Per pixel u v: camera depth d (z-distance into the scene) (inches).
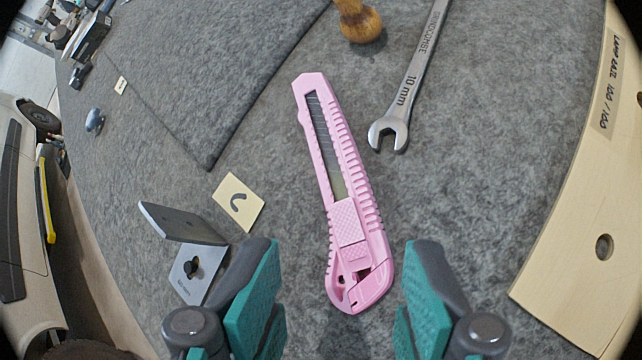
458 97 6.67
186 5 13.31
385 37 7.88
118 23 19.59
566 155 5.24
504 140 6.00
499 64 6.32
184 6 13.39
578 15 5.32
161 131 11.42
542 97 5.70
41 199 68.10
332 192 7.12
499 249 5.60
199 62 11.03
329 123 7.47
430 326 2.85
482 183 6.06
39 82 143.32
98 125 14.79
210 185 9.41
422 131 6.90
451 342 2.53
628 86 4.21
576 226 4.60
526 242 5.35
